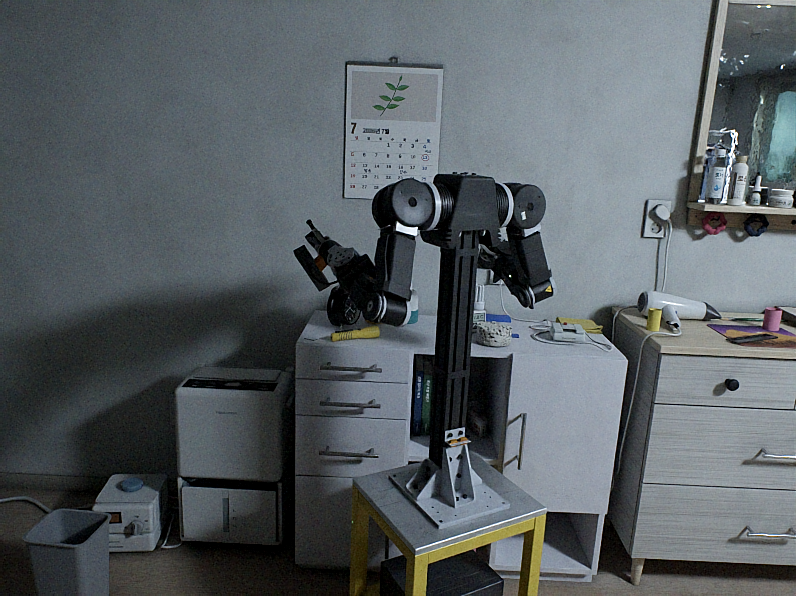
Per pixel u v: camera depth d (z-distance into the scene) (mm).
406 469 1620
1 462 2277
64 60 1941
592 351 1759
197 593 1805
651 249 2041
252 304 2115
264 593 1817
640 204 2008
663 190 1996
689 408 1725
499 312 2103
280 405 1869
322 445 1778
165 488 2087
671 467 1768
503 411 1764
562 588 1891
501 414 1784
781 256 2037
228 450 1895
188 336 2147
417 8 1884
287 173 2009
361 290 1272
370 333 1771
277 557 1977
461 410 1471
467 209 1310
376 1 1882
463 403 1460
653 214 2002
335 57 1922
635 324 1871
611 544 2116
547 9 1877
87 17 1910
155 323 2138
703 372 1699
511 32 1894
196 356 2163
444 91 1939
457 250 1349
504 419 1770
